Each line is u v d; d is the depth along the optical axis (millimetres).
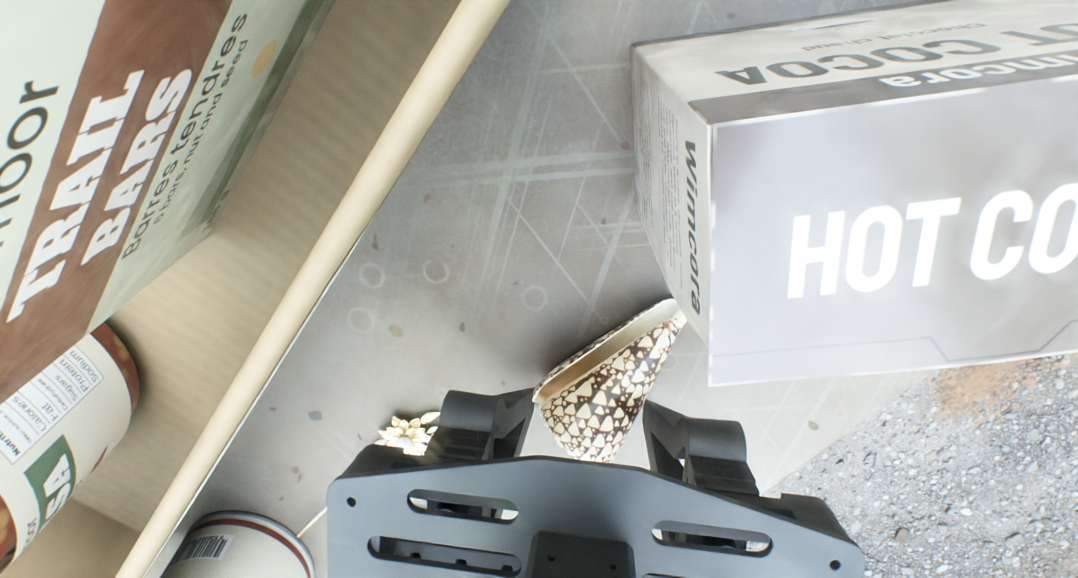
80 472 239
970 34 149
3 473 202
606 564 150
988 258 121
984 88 107
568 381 277
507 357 275
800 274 124
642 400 253
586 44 215
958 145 112
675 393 282
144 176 146
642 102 196
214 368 276
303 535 331
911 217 118
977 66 122
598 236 248
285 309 116
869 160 114
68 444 229
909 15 183
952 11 179
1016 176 114
